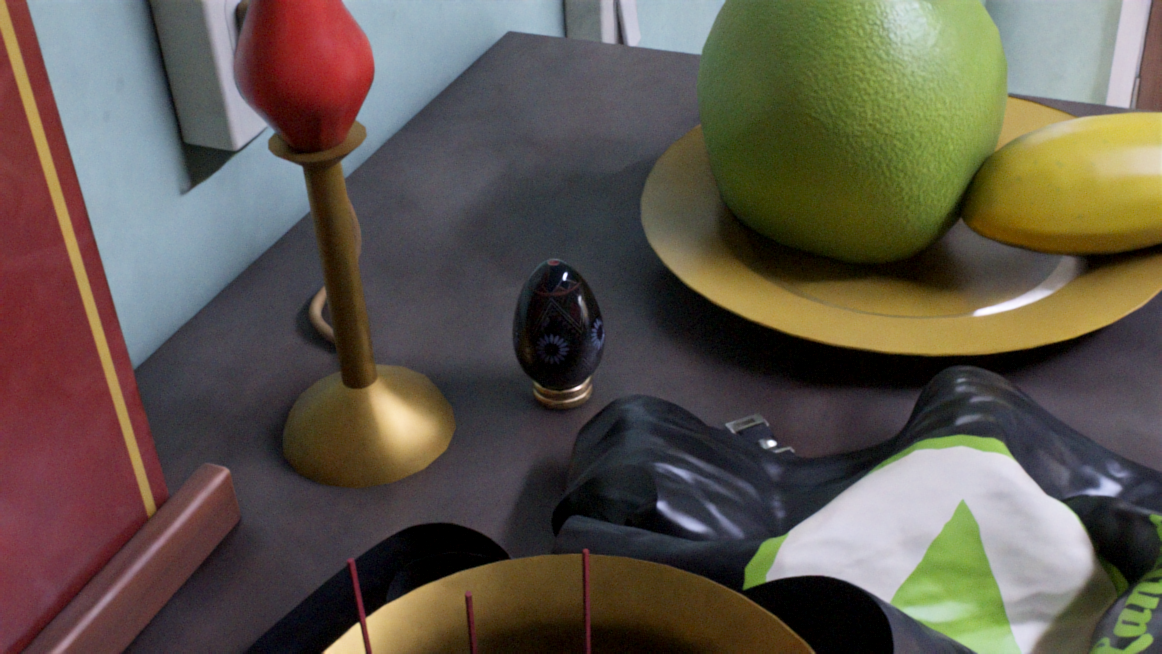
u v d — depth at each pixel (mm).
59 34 639
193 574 593
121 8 672
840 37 663
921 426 561
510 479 631
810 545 502
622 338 714
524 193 838
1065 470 591
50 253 501
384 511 618
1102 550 529
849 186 684
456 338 721
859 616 442
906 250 717
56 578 535
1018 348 649
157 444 664
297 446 642
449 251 789
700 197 788
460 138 899
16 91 473
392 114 921
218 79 697
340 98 546
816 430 647
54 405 517
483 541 502
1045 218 682
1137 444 628
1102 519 529
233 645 559
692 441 592
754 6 692
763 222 733
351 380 639
